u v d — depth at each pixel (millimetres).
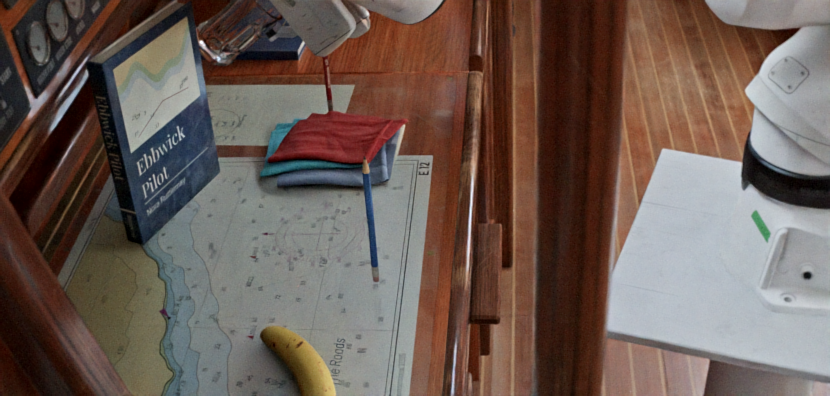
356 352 1070
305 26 1313
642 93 3141
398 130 1387
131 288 1172
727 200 1178
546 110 477
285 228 1249
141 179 1202
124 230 1264
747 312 1023
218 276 1182
